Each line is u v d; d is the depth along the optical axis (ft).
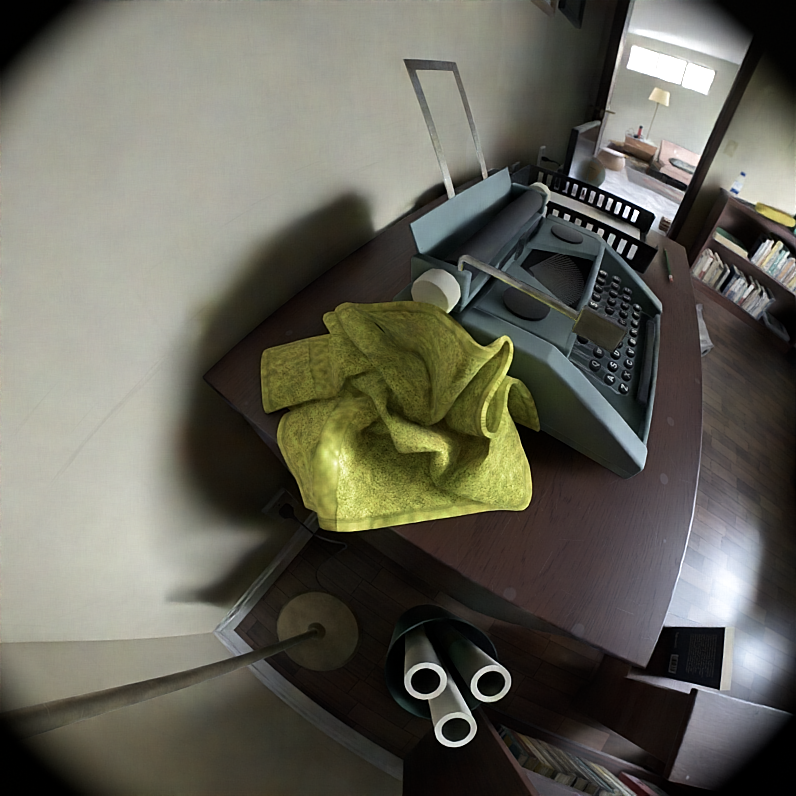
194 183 0.820
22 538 0.666
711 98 7.862
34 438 0.668
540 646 2.495
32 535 0.708
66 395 0.749
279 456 1.865
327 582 3.025
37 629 0.738
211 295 1.145
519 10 1.391
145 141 0.592
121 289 0.798
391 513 0.898
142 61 0.421
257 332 1.350
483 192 1.081
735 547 2.612
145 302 0.904
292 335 1.325
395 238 1.731
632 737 1.151
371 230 1.784
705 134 9.520
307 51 0.768
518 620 1.374
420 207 2.065
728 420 3.718
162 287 0.937
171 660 1.530
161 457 1.261
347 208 1.521
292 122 0.962
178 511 1.487
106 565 1.106
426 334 0.944
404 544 1.331
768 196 3.395
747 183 3.602
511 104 2.241
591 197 4.613
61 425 0.760
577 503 0.886
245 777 0.930
